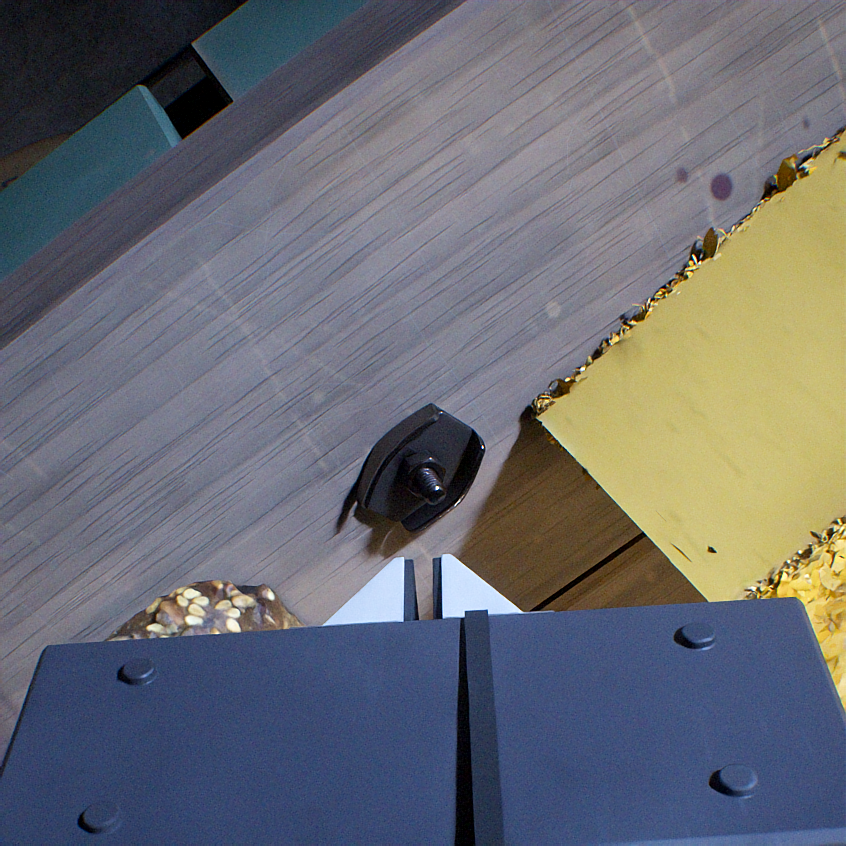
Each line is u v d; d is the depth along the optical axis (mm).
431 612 381
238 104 310
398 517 353
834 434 279
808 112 320
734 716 219
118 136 412
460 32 282
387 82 284
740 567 277
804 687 223
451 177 303
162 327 303
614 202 319
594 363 342
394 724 225
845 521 266
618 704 224
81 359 302
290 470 338
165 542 339
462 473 350
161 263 294
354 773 216
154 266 294
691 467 299
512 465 359
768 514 280
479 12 281
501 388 342
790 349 298
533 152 305
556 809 206
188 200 292
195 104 446
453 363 333
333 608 369
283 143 287
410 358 329
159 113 410
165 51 874
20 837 210
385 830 205
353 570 363
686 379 315
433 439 341
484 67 289
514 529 372
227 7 868
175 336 306
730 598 275
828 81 316
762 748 213
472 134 298
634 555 394
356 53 293
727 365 309
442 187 304
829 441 279
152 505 331
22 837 210
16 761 225
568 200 315
